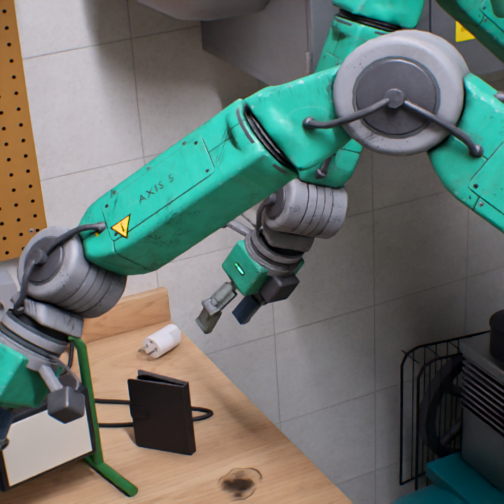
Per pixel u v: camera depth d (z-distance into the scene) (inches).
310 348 84.68
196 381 70.66
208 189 38.45
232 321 80.60
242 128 38.01
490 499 81.79
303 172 51.48
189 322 79.06
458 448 89.52
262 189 39.20
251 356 82.59
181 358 73.12
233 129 38.22
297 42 60.13
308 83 37.18
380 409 90.34
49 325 40.98
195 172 38.90
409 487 95.57
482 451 83.04
